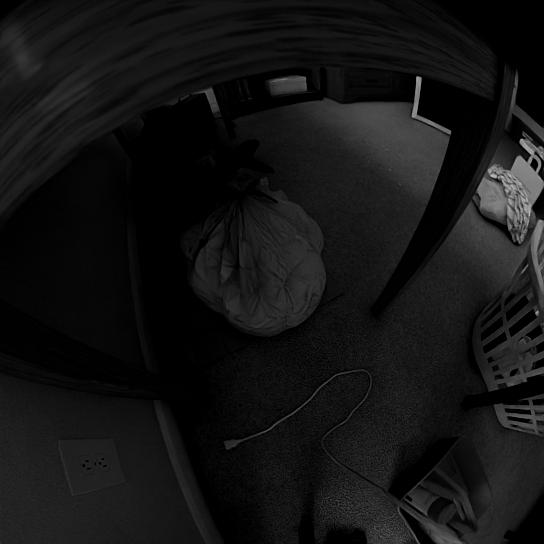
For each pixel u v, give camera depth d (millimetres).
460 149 133
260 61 54
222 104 959
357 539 313
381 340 563
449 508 167
